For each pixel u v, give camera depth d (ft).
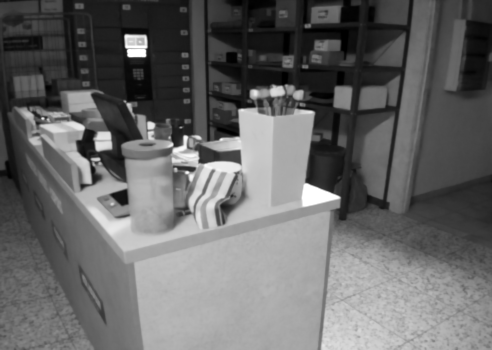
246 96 12.739
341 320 6.555
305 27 10.039
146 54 13.199
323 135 12.446
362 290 7.370
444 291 7.348
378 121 10.733
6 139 11.430
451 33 10.199
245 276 3.845
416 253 8.712
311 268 4.324
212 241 3.514
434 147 11.257
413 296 7.204
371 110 9.614
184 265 3.429
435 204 11.424
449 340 6.049
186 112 14.557
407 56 9.712
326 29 10.729
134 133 4.393
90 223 3.923
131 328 3.432
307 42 12.268
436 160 11.500
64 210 4.983
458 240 9.314
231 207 3.932
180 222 3.590
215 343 3.899
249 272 3.857
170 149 3.191
